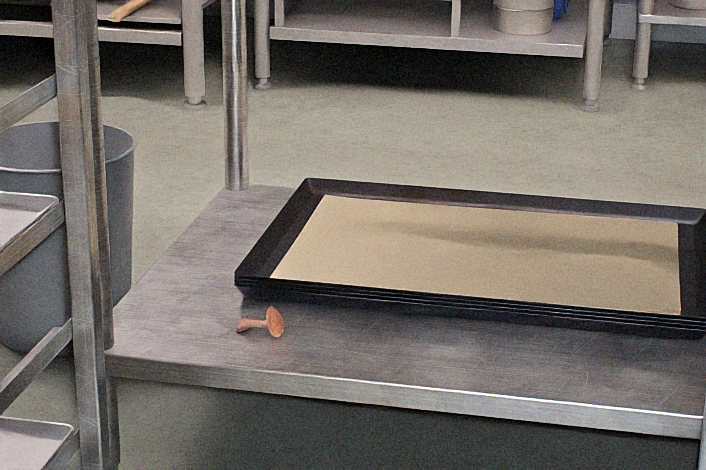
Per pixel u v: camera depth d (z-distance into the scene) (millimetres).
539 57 3920
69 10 1344
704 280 1865
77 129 1385
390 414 1994
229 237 2068
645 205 2107
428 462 1872
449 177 2956
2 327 2168
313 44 4032
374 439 1928
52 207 1407
